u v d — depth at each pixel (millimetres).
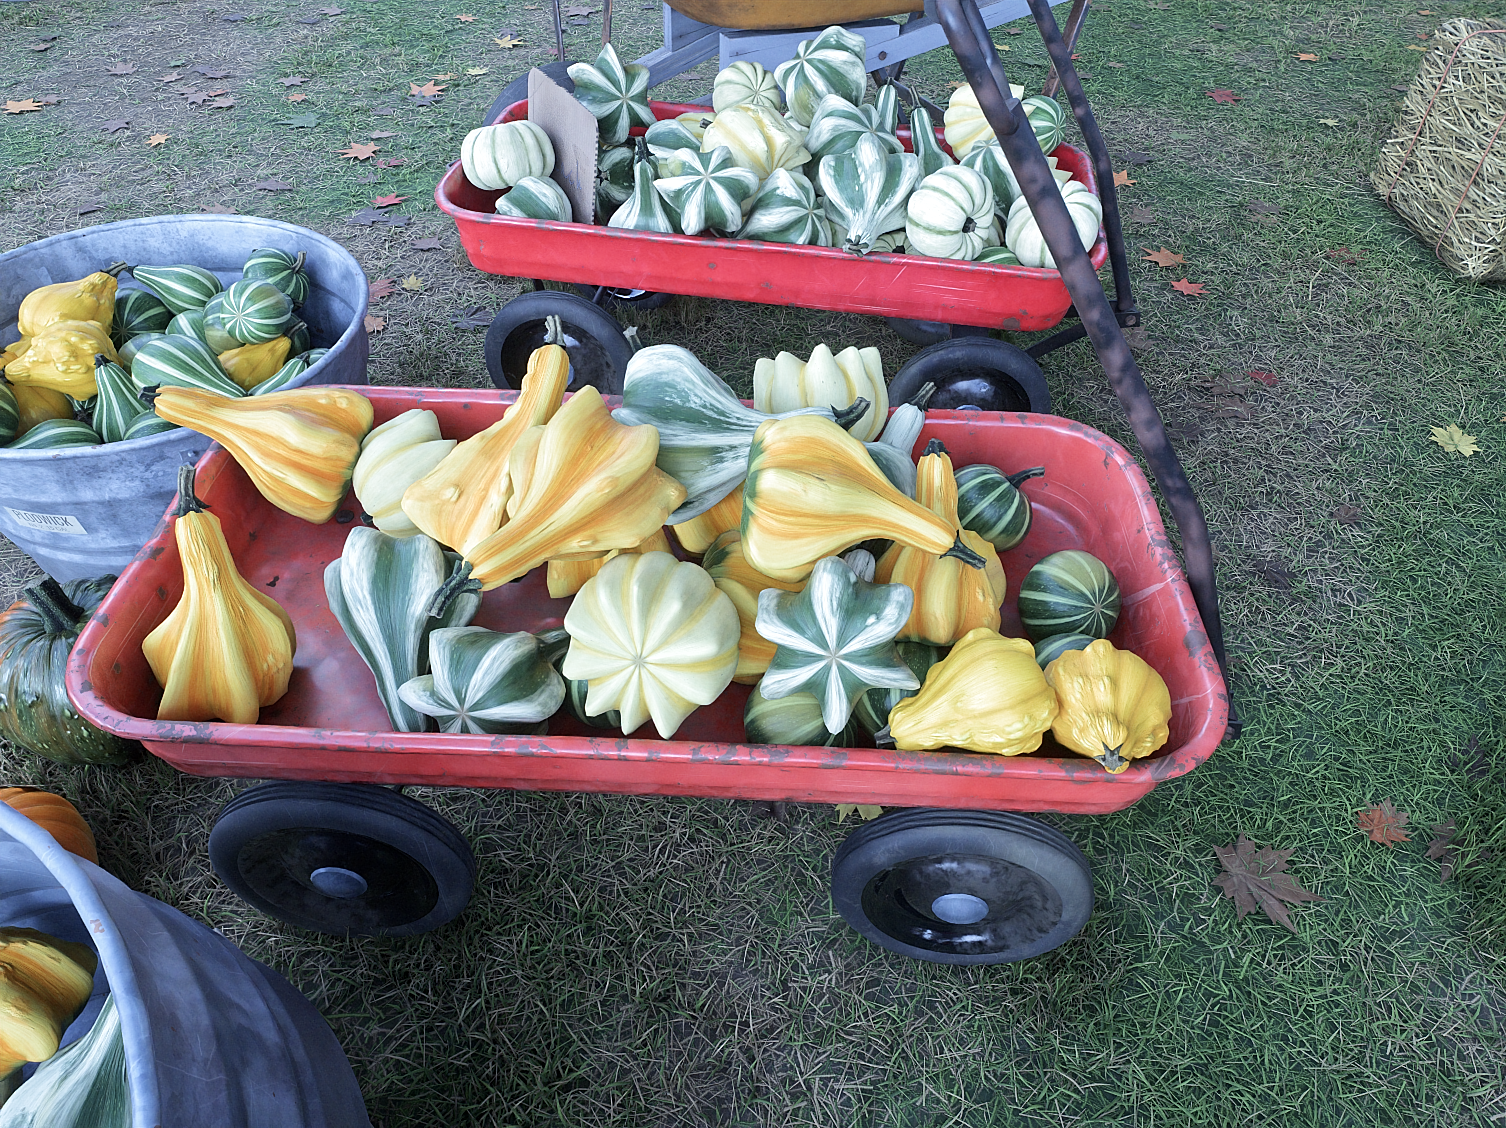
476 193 1469
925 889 900
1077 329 1510
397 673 848
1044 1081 910
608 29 1629
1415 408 1666
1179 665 834
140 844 1037
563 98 1385
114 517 1175
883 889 929
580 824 1079
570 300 1426
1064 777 730
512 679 788
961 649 759
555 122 1424
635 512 759
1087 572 900
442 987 952
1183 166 2340
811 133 1370
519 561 701
